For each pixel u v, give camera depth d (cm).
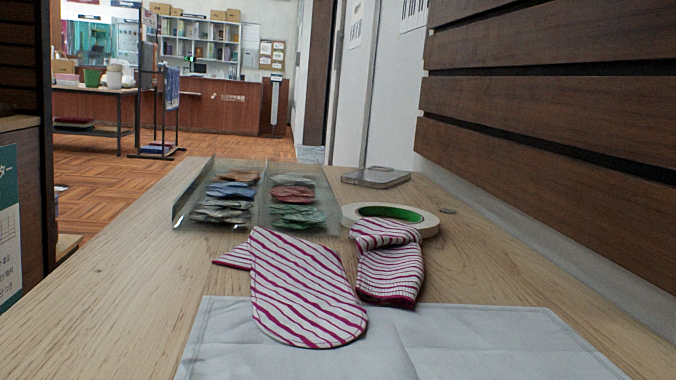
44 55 180.6
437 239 55.6
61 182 419.2
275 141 812.0
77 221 322.9
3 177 160.2
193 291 36.9
